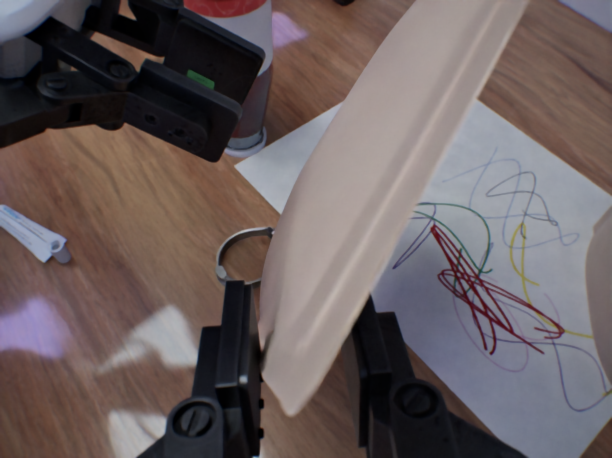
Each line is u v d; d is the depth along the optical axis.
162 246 0.492
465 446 0.102
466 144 0.577
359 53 0.660
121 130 0.574
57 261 0.480
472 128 0.592
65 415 0.403
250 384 0.117
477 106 0.612
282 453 0.393
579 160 0.570
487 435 0.104
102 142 0.563
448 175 0.551
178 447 0.099
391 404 0.106
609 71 0.658
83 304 0.456
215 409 0.107
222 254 0.483
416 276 0.482
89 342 0.437
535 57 0.668
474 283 0.480
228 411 0.113
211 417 0.107
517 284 0.480
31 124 0.165
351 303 0.068
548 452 0.398
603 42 0.691
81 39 0.177
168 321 0.450
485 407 0.416
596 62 0.667
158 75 0.182
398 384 0.110
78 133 0.570
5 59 0.175
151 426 0.401
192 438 0.101
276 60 0.648
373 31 0.687
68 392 0.413
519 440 0.403
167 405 0.410
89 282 0.469
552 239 0.510
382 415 0.110
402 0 0.729
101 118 0.186
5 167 0.540
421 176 0.074
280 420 0.407
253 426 0.119
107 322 0.448
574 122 0.603
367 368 0.113
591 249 0.489
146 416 0.405
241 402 0.114
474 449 0.102
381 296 0.469
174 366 0.428
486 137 0.584
